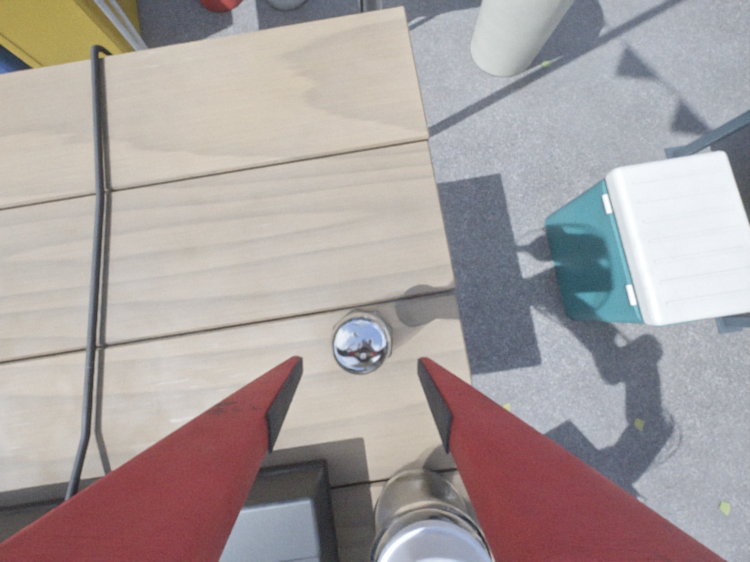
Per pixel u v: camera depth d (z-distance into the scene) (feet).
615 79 3.405
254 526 0.550
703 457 2.907
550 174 3.295
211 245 0.790
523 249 3.205
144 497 0.173
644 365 3.025
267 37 0.859
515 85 3.435
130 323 0.772
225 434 0.234
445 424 0.281
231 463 0.208
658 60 3.416
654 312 2.099
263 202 0.800
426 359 0.414
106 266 0.792
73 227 0.808
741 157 3.251
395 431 0.720
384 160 0.803
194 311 0.770
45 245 0.805
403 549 0.478
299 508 0.551
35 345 0.773
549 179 3.289
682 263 2.115
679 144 3.290
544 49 3.477
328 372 0.741
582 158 3.306
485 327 3.120
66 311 0.781
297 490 0.585
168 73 0.855
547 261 3.182
